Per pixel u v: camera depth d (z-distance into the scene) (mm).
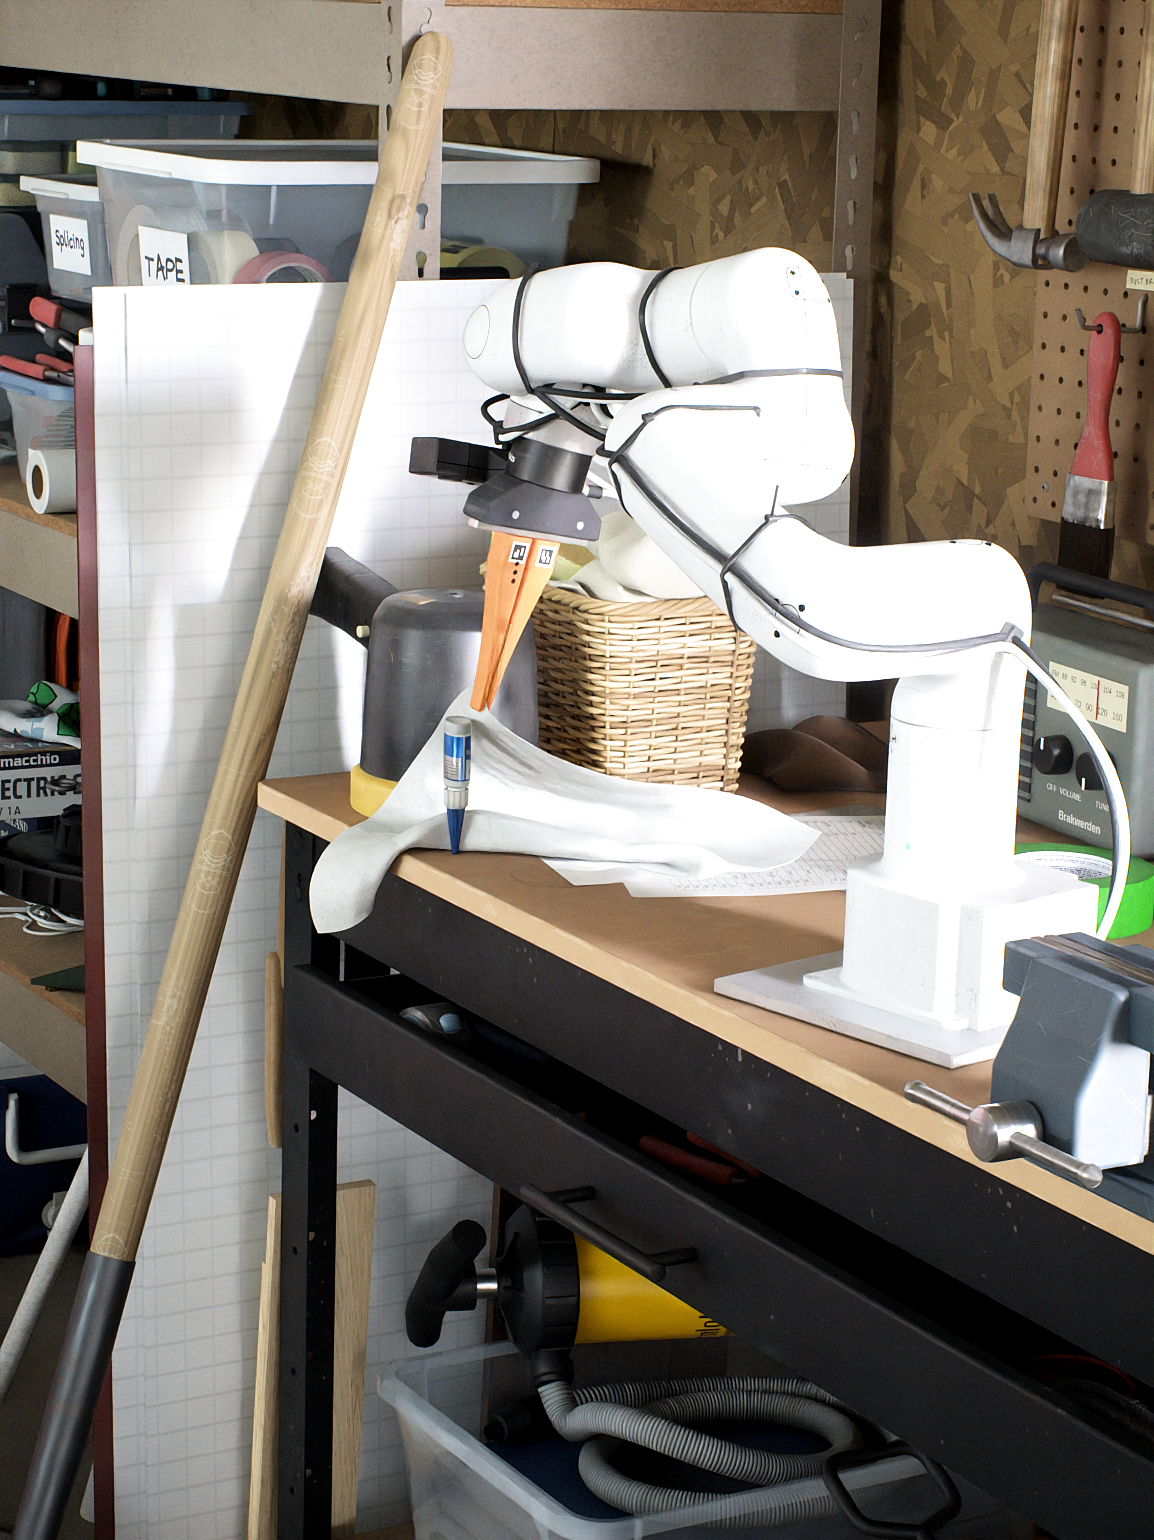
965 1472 2015
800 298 2282
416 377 2906
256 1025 2926
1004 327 3005
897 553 2128
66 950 3876
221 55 3157
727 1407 2958
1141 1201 1853
